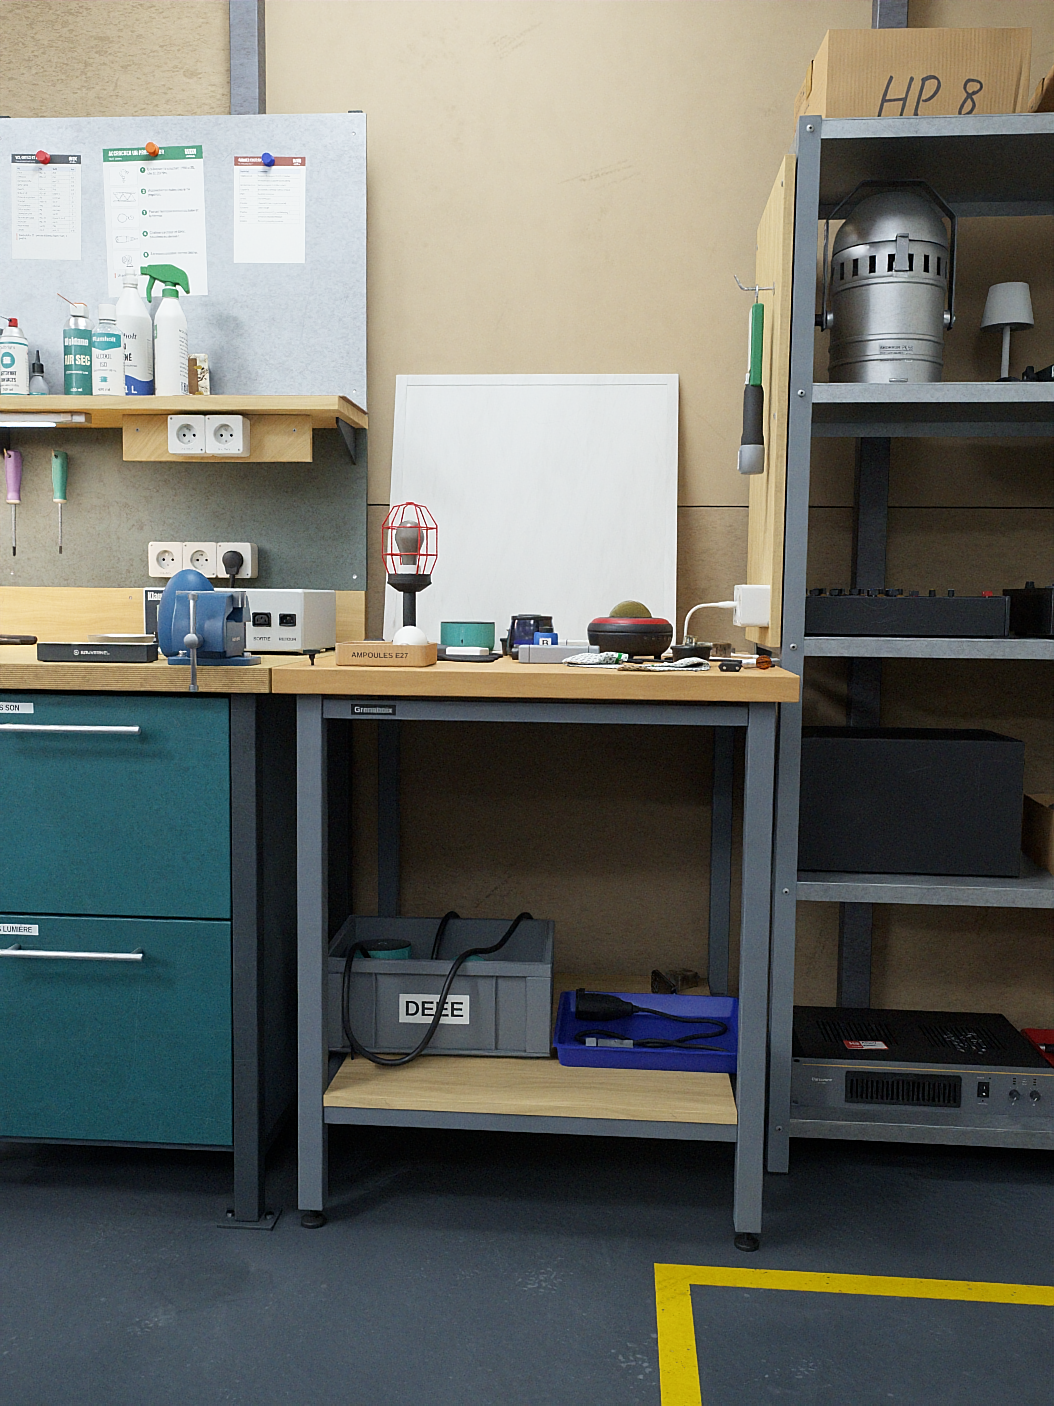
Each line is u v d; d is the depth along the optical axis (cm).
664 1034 225.3
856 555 254.4
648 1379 161.8
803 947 268.1
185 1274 185.5
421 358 263.8
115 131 255.7
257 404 232.3
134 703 193.8
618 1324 173.9
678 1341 169.9
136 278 251.3
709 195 256.1
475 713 190.1
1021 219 251.7
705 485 261.3
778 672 189.7
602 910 270.9
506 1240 196.0
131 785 195.0
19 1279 183.9
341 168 252.7
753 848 187.9
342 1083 201.8
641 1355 166.9
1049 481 255.6
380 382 264.9
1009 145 214.6
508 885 272.1
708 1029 228.2
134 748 194.4
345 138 252.1
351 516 258.6
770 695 182.8
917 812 220.3
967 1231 200.8
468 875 272.7
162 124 254.8
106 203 257.1
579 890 271.0
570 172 258.0
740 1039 190.8
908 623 213.5
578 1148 228.9
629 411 258.3
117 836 195.9
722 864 253.9
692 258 257.5
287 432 238.9
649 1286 183.5
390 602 255.1
